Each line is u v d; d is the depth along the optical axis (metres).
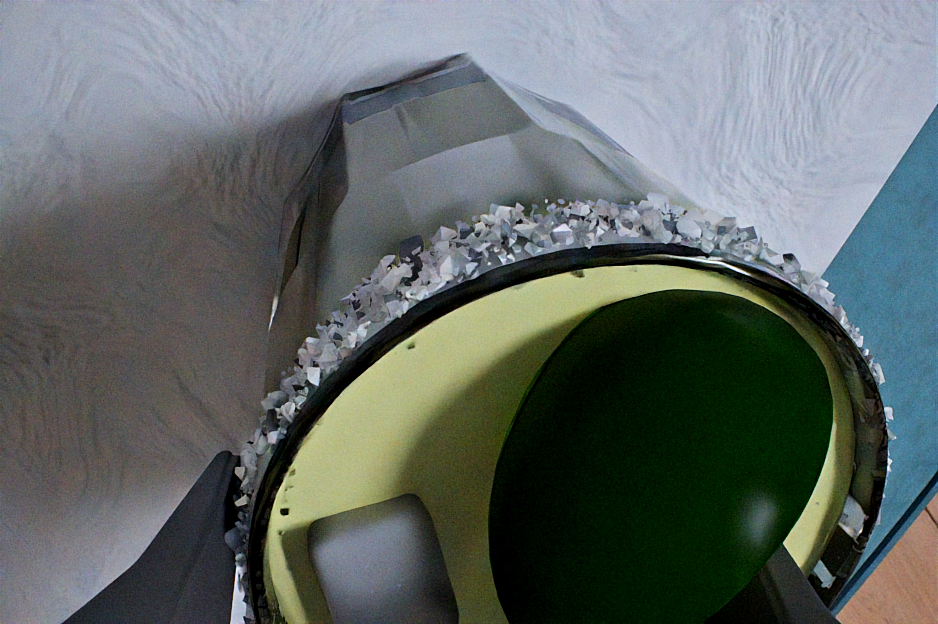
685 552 0.131
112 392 0.247
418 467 0.153
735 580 0.132
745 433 0.132
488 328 0.144
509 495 0.138
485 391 0.149
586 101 0.233
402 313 0.136
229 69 0.214
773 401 0.135
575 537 0.133
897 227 0.265
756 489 0.132
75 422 0.248
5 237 0.222
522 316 0.144
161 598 0.129
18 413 0.244
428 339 0.143
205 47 0.211
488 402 0.150
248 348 0.248
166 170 0.223
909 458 0.307
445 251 0.139
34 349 0.237
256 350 0.249
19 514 0.258
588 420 0.134
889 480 0.310
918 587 0.662
